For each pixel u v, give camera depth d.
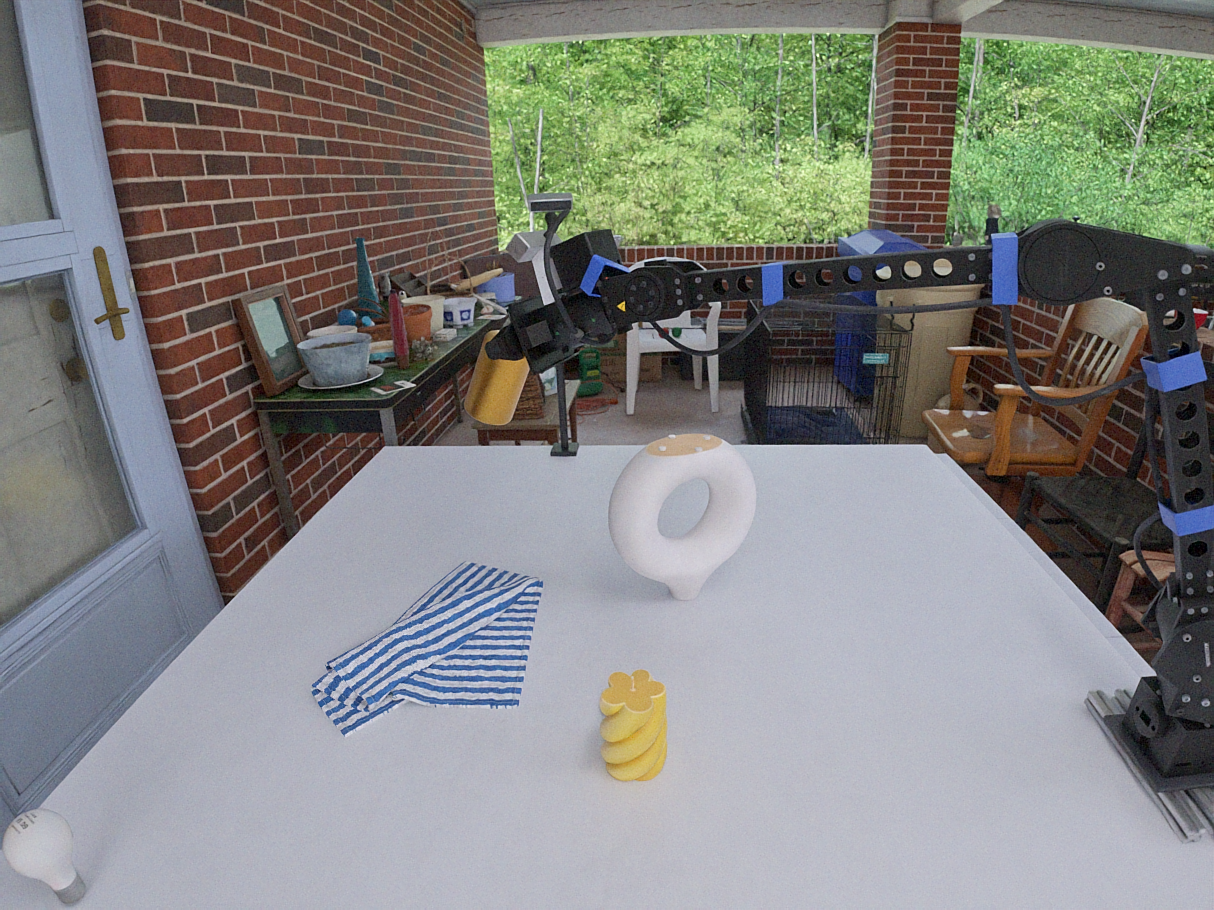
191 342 1.717
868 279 0.604
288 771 0.685
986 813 0.596
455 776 0.681
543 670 0.838
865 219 16.524
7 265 1.171
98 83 1.362
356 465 2.721
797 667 0.821
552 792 0.659
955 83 3.830
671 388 4.453
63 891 0.506
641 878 0.565
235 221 1.883
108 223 1.443
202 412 1.775
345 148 2.542
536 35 4.183
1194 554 0.551
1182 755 0.559
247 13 1.846
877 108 4.247
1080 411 2.184
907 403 3.399
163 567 1.655
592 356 4.571
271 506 2.111
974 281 0.557
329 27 2.346
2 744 1.146
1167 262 0.454
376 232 2.863
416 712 0.772
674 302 0.697
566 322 0.751
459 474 1.432
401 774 0.684
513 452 1.539
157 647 1.623
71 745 1.325
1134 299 2.211
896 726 0.716
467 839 0.608
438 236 3.653
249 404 1.990
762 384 3.030
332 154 2.442
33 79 1.178
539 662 0.852
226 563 1.876
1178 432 0.510
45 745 1.252
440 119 3.615
